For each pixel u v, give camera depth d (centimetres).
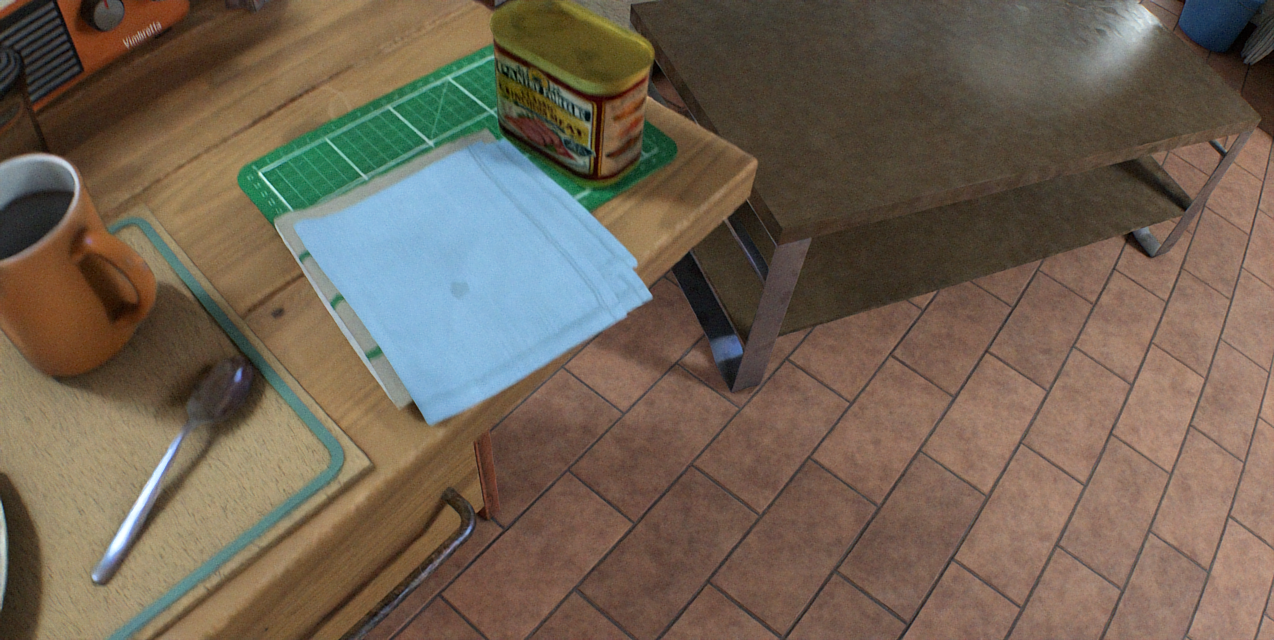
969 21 157.8
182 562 35.8
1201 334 170.0
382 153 53.3
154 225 48.2
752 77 139.9
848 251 155.1
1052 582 133.2
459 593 127.4
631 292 47.8
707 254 152.3
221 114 55.3
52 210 41.0
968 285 173.8
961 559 135.5
